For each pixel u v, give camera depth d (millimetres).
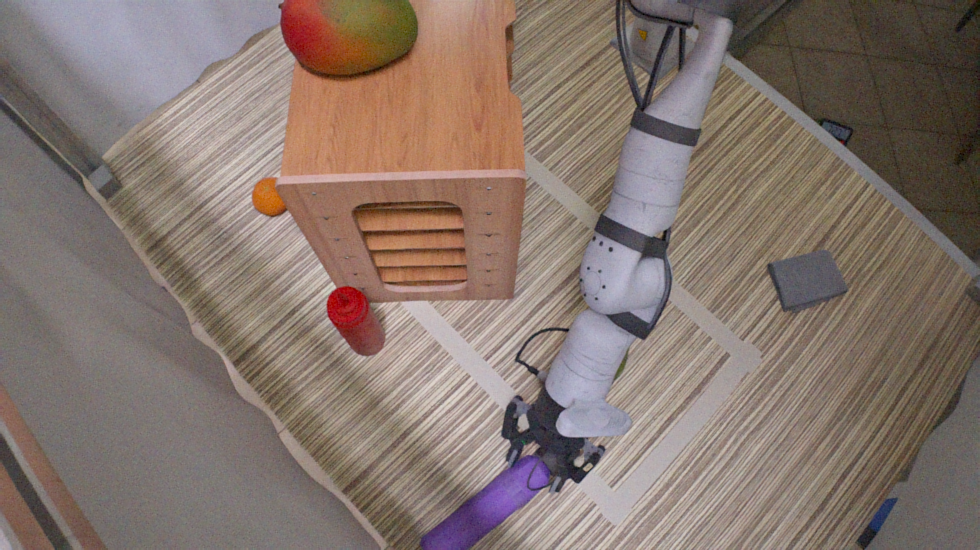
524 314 1003
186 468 441
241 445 688
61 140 958
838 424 945
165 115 1126
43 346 382
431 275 948
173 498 376
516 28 1195
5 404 166
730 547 884
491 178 656
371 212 790
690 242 1047
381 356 978
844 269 1034
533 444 935
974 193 1921
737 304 1011
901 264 1039
